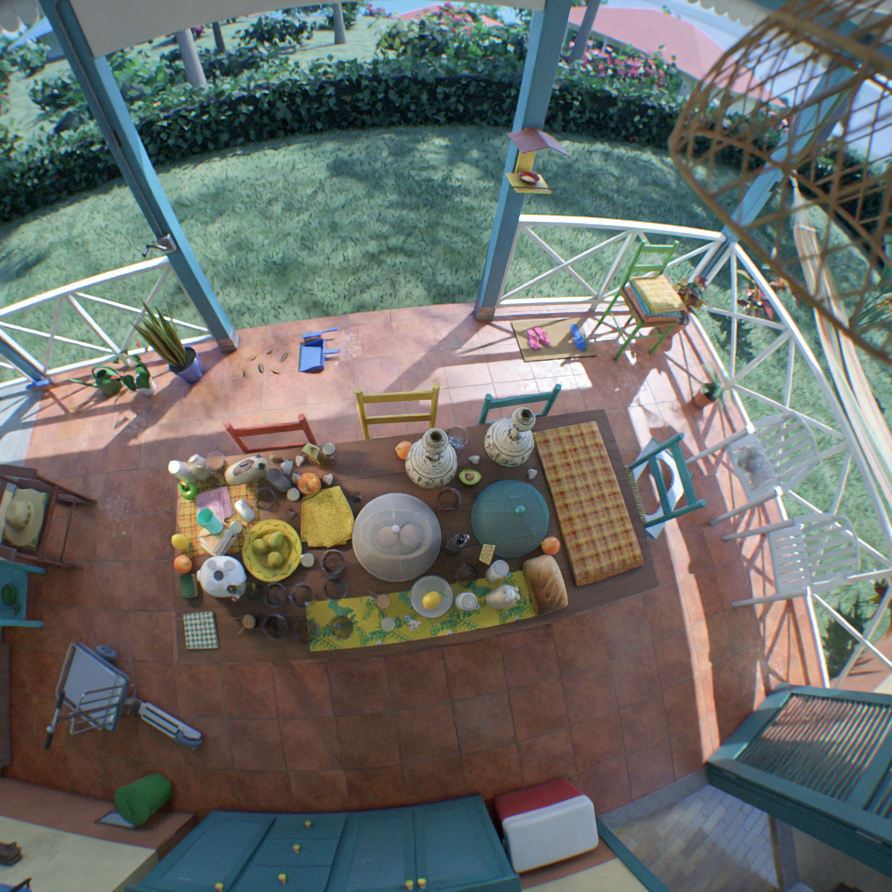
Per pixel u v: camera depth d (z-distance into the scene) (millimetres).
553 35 1161
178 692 1745
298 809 1496
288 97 4108
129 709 1623
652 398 2758
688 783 1521
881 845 526
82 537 2100
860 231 313
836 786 873
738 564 2175
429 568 1481
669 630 1999
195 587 1372
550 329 2985
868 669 1544
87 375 2687
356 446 1701
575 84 4270
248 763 1600
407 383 2726
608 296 2971
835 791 817
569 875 1068
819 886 1004
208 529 1373
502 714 1806
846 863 1037
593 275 3364
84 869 768
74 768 1388
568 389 2757
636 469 2362
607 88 4284
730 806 1402
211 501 1540
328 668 1901
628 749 1671
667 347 3003
